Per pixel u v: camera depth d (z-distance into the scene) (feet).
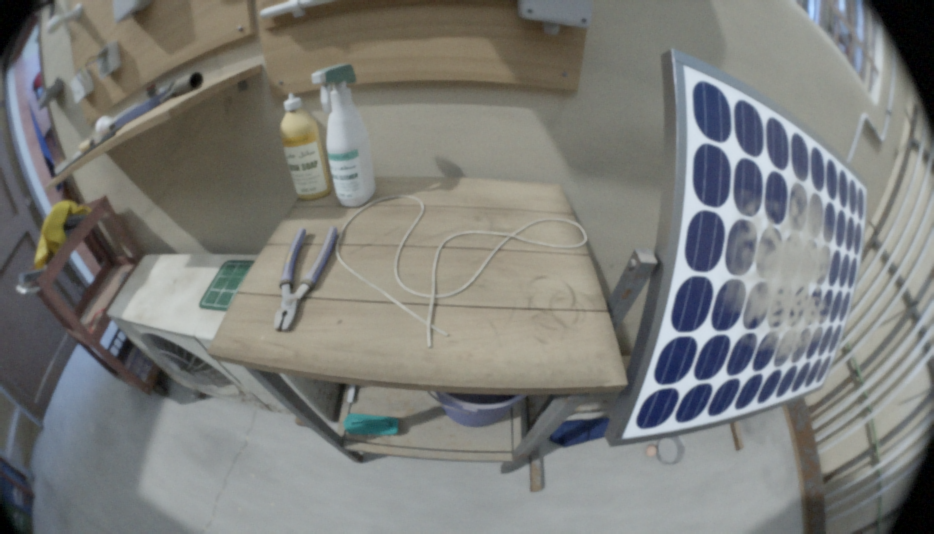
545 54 1.422
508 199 1.873
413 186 1.970
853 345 1.823
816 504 1.321
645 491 2.597
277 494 2.595
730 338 1.343
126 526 1.607
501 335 1.216
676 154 1.086
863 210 0.931
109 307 2.182
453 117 1.820
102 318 2.058
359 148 1.585
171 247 2.749
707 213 1.156
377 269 1.457
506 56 1.458
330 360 1.127
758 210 1.117
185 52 1.232
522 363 1.131
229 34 1.231
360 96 1.718
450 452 2.425
